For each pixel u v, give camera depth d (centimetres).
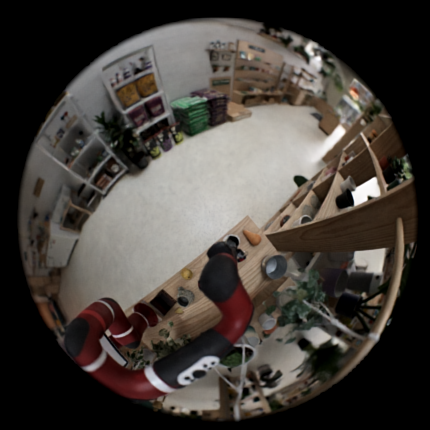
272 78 142.8
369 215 13.3
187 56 49.0
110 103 57.7
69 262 114.7
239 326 19.6
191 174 160.1
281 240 74.9
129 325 28.2
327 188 65.9
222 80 128.9
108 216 144.5
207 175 159.9
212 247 33.6
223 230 143.8
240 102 186.6
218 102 136.0
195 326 55.2
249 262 65.6
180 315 56.9
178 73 79.7
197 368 9.5
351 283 50.7
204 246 139.2
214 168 162.8
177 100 128.9
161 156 168.5
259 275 63.8
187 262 134.6
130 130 91.4
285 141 184.9
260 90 171.6
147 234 140.5
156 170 162.1
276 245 87.1
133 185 156.5
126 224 142.6
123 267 128.5
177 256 135.8
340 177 47.1
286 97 232.4
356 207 17.8
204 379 75.2
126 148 106.3
